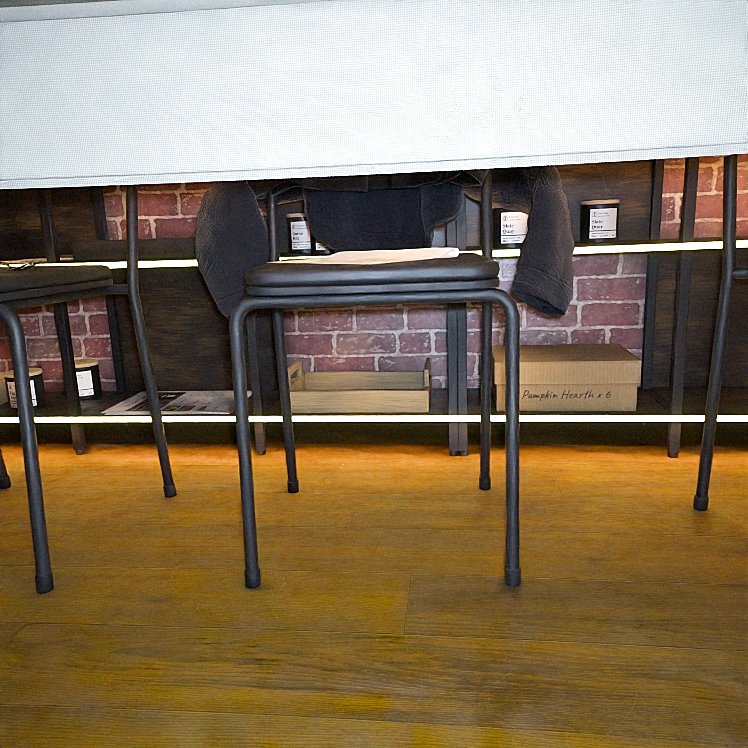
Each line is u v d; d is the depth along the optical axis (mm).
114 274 1738
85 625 899
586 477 1340
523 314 1658
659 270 1577
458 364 1441
